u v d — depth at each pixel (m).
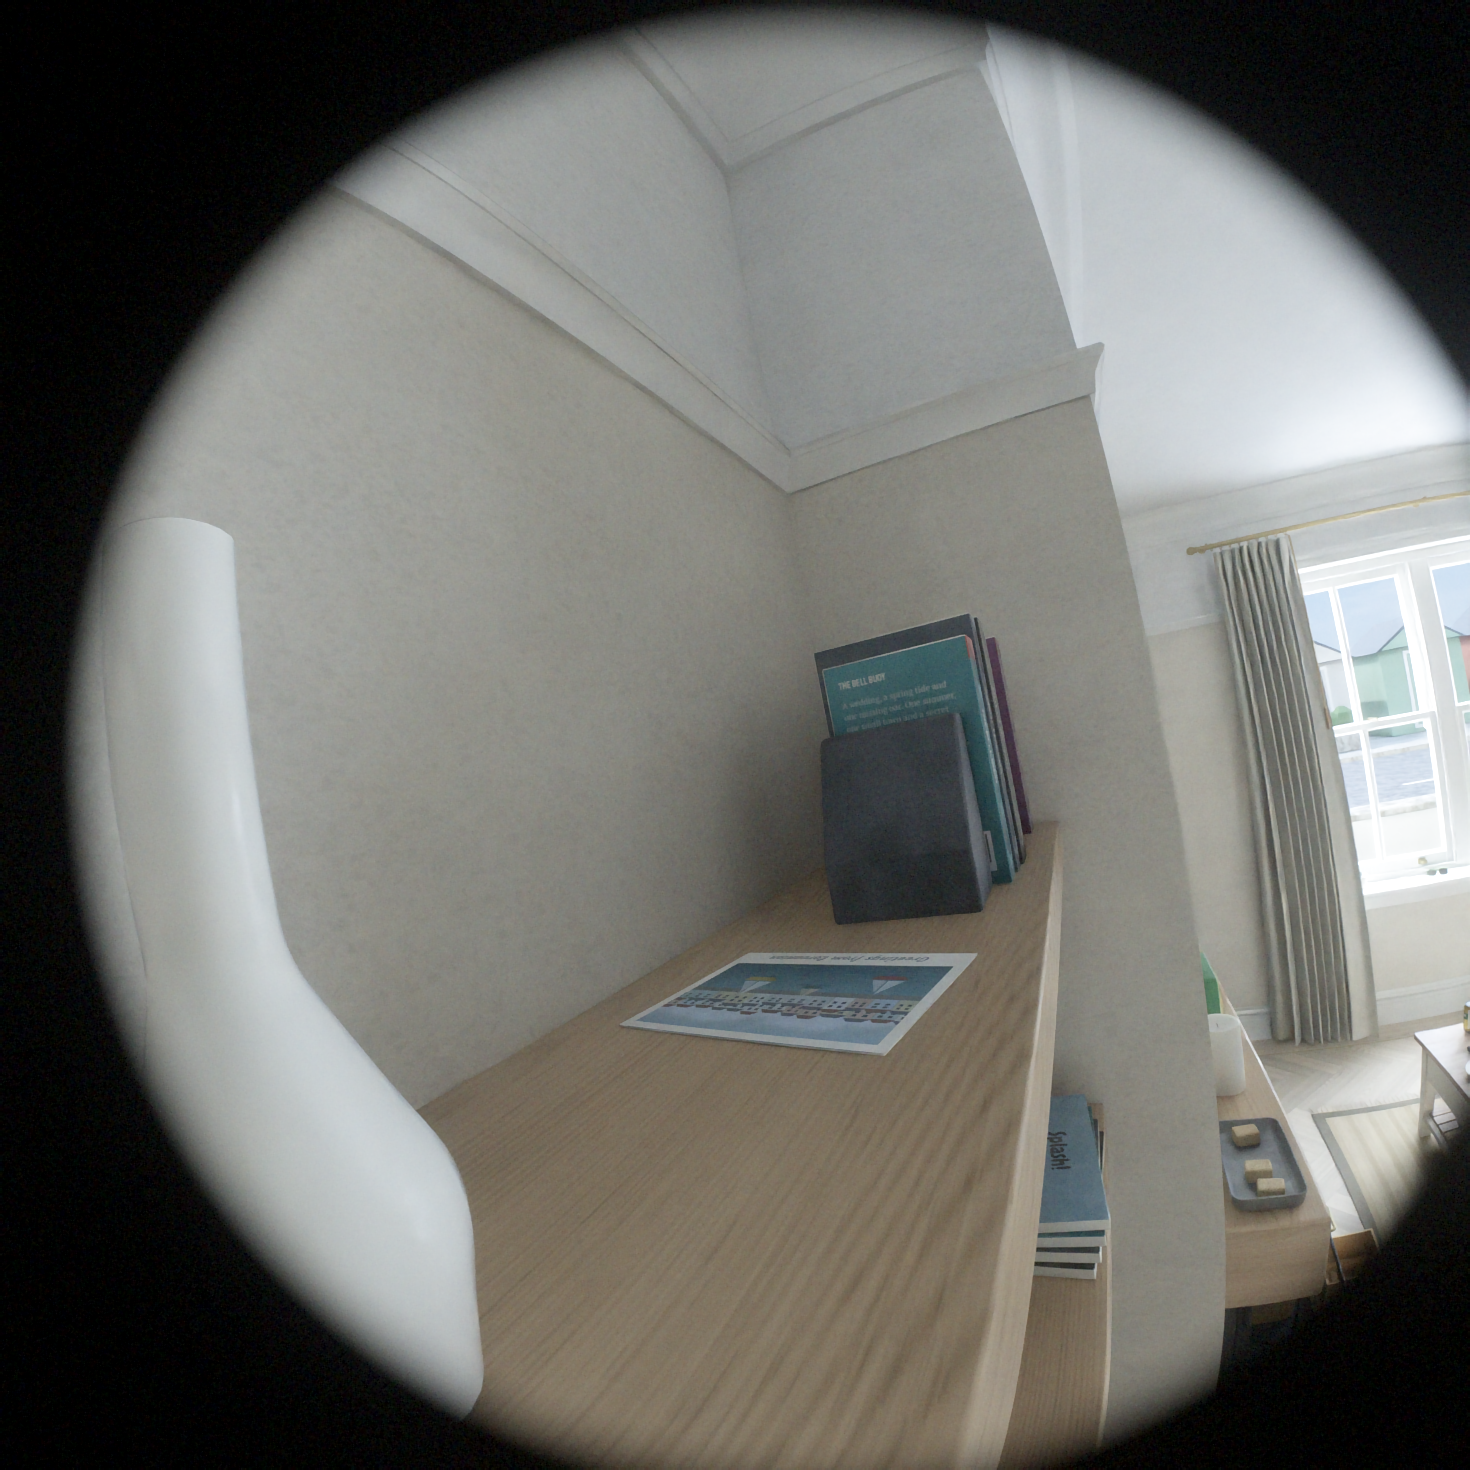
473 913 0.296
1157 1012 0.669
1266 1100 0.964
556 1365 0.113
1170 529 3.322
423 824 0.280
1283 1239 0.698
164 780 0.089
